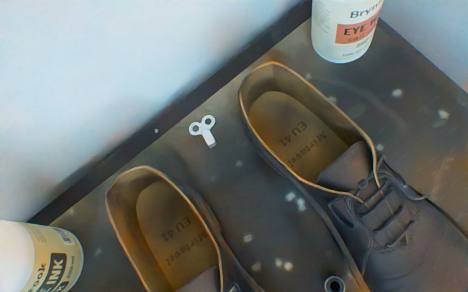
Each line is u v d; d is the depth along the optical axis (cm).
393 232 28.7
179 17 34.2
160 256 33.8
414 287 28.6
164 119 41.0
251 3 39.4
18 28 25.3
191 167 39.1
